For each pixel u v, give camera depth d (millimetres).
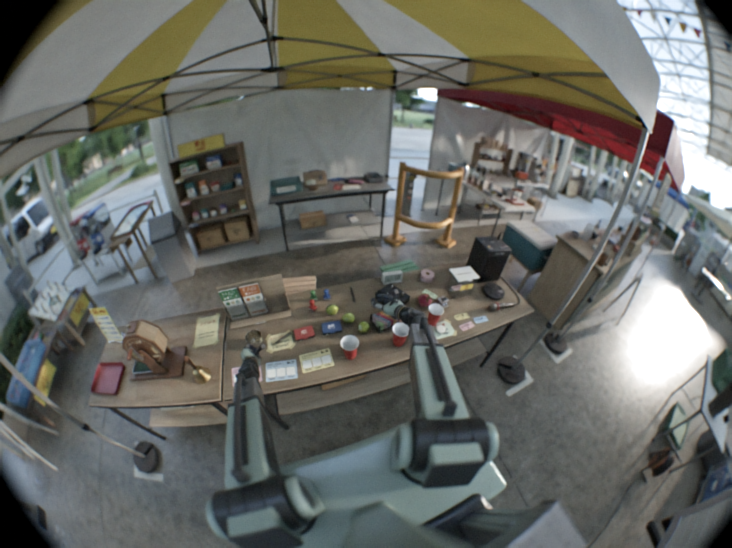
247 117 2261
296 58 1851
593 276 1621
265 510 207
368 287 1441
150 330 744
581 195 7173
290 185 2527
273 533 177
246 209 2708
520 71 997
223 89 1884
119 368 766
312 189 2654
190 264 2364
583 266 1713
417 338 665
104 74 437
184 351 945
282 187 2503
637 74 274
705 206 1898
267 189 2974
